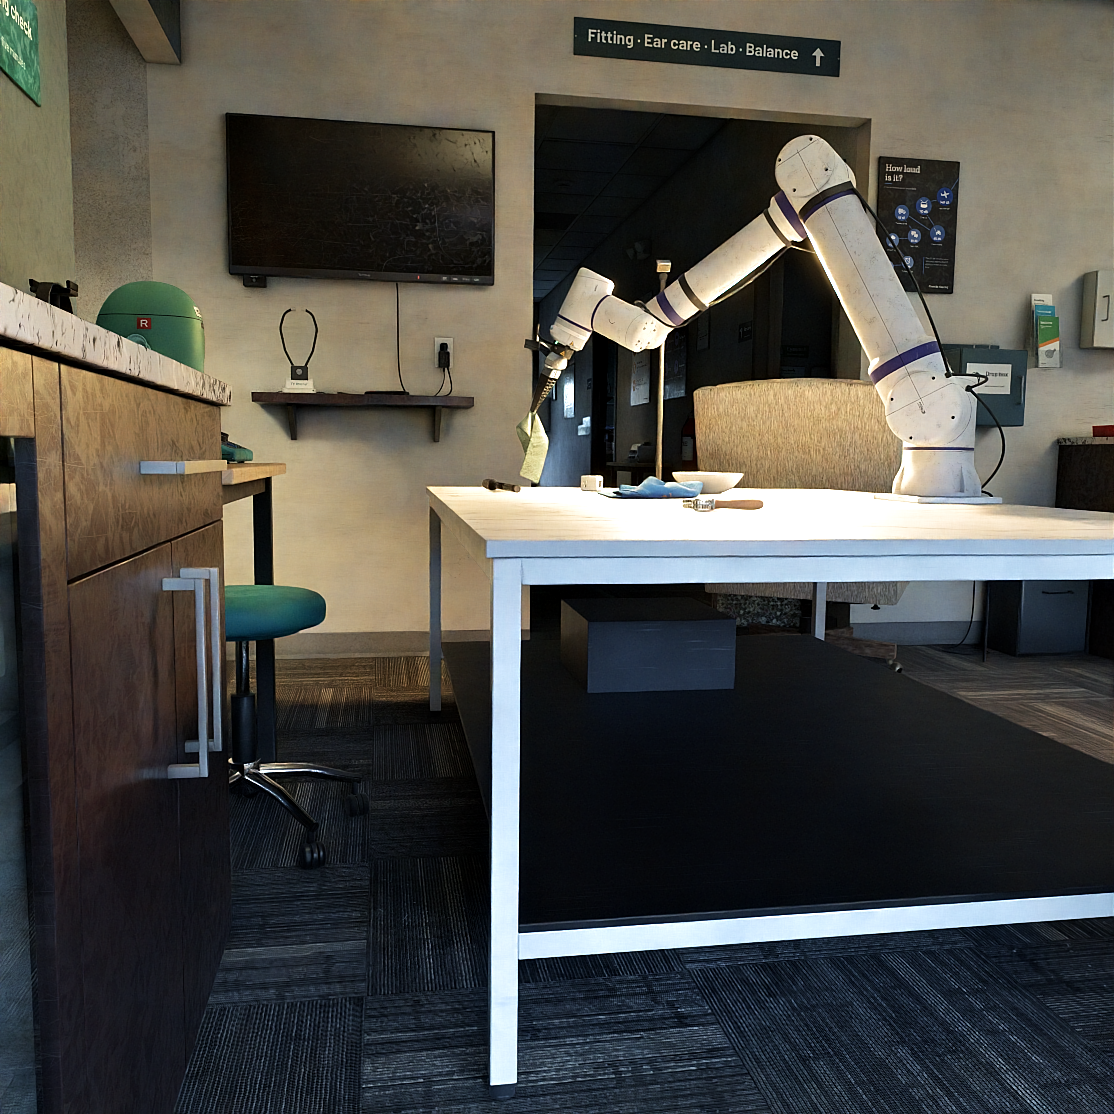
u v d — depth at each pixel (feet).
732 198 18.702
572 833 5.008
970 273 13.877
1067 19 13.734
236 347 12.297
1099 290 13.916
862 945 5.435
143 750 3.090
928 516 5.752
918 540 4.108
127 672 2.902
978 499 7.508
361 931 5.523
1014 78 13.690
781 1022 4.684
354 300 12.482
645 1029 4.613
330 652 12.874
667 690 8.091
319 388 12.519
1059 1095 4.170
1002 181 13.817
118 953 2.786
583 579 3.922
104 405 2.678
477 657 9.318
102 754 2.639
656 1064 4.348
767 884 4.438
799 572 4.070
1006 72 13.661
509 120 12.580
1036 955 5.349
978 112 13.651
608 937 4.098
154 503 3.260
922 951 5.377
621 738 6.704
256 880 6.163
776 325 17.512
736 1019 4.704
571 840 4.917
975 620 14.453
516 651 3.907
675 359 22.249
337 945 5.363
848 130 14.058
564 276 35.459
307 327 12.417
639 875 4.516
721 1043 4.510
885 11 13.276
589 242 29.765
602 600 9.069
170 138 11.919
